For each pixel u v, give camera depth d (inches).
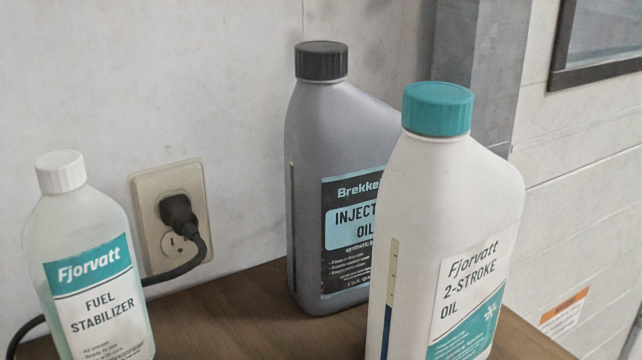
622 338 48.29
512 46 21.83
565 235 31.78
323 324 18.29
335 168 15.84
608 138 29.97
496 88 22.35
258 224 21.19
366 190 16.78
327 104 15.16
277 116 19.62
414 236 12.10
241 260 21.47
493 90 22.29
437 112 11.01
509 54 21.93
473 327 14.57
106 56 15.45
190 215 17.36
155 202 18.04
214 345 17.31
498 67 21.88
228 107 18.39
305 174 15.92
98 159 16.61
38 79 14.64
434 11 21.55
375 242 13.45
